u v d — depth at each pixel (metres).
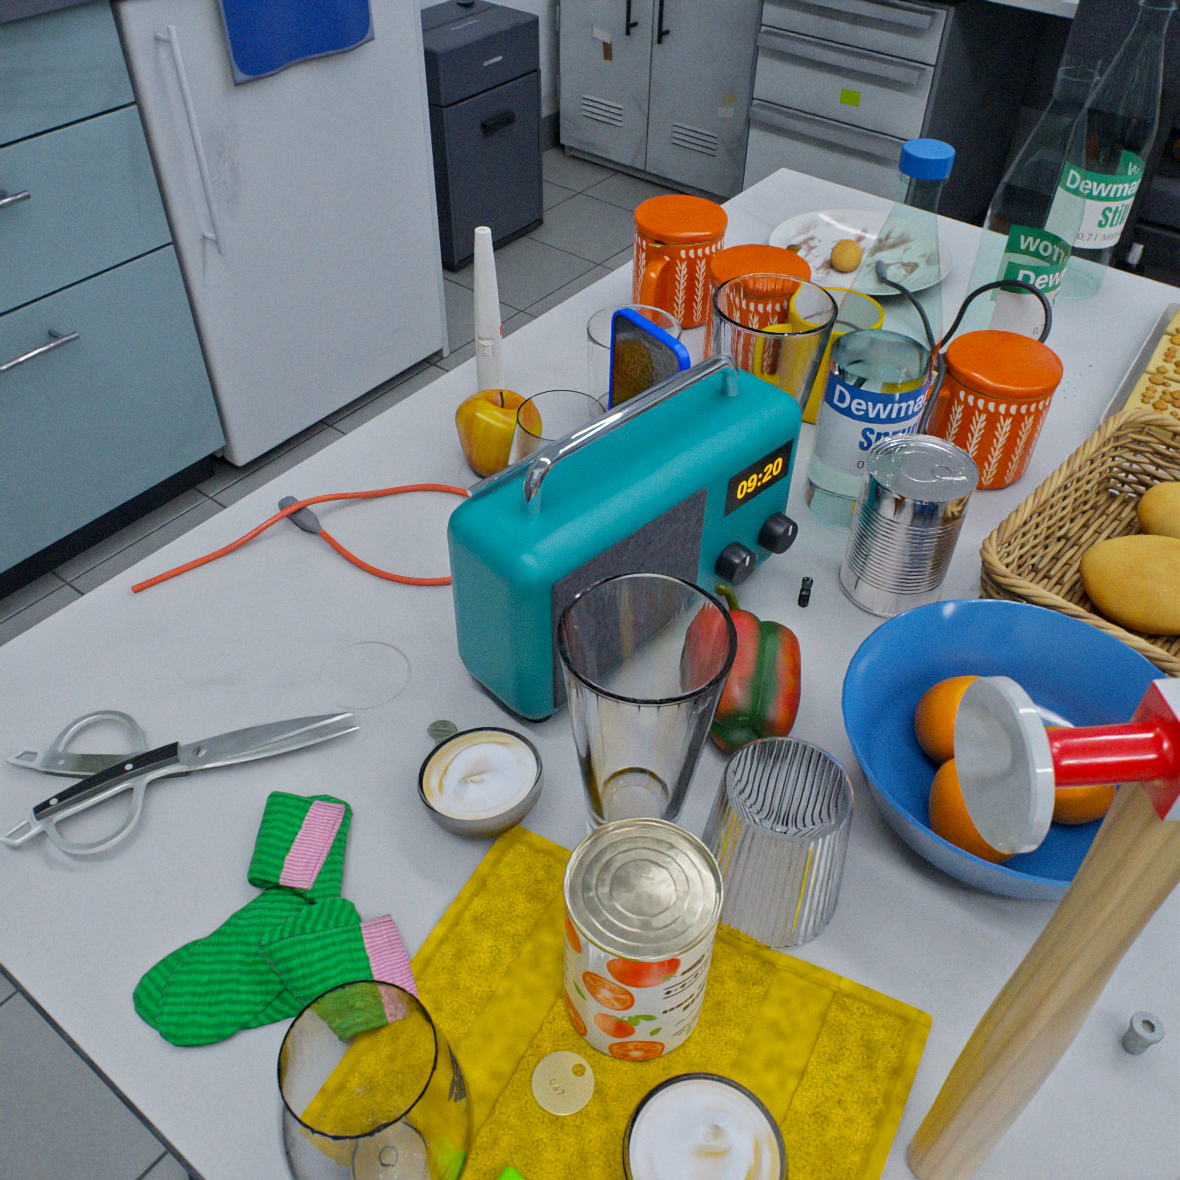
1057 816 0.643
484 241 0.887
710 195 3.000
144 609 0.790
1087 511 0.883
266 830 0.635
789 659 0.680
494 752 0.656
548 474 0.625
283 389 2.044
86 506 1.810
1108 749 0.295
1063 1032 0.406
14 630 1.790
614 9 2.848
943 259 1.170
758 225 1.260
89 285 1.642
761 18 2.334
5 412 1.624
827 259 1.191
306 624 0.782
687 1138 0.494
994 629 0.707
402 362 2.278
